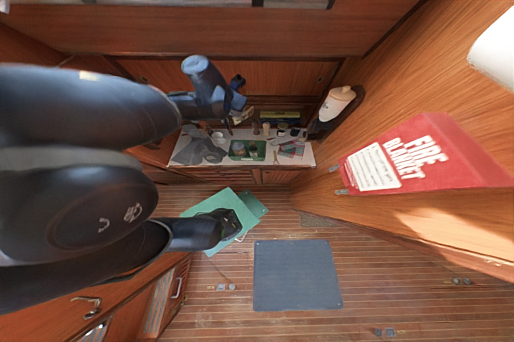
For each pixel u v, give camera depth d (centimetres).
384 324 104.6
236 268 120.8
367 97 39.3
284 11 27.5
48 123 9.5
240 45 36.2
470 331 103.3
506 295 114.1
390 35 32.1
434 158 20.7
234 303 109.3
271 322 104.3
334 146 57.7
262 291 113.0
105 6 26.5
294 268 121.0
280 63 50.0
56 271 11.5
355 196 44.9
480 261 18.6
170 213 143.4
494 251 17.9
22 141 9.0
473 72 19.5
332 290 113.9
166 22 29.8
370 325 104.2
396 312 108.0
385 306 109.7
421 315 107.3
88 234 9.0
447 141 19.3
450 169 19.0
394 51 31.1
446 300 112.0
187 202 149.5
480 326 104.8
